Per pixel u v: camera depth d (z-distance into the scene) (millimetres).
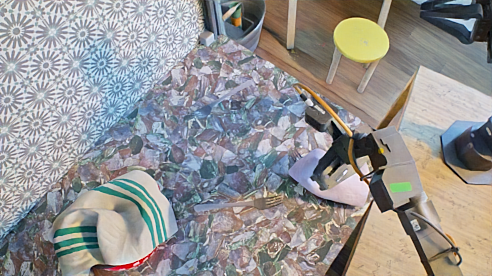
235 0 1776
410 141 930
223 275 654
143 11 647
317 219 701
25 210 684
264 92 821
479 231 831
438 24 413
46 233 678
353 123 791
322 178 556
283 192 723
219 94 817
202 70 844
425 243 426
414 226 429
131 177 619
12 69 482
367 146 476
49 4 472
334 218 702
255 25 1871
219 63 854
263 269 660
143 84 788
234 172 739
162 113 794
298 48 1838
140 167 740
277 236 686
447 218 844
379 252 810
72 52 562
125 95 756
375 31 1532
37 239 672
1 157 556
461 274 414
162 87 823
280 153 758
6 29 437
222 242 679
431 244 425
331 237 686
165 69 826
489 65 1831
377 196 452
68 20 517
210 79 834
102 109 717
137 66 731
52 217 692
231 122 787
